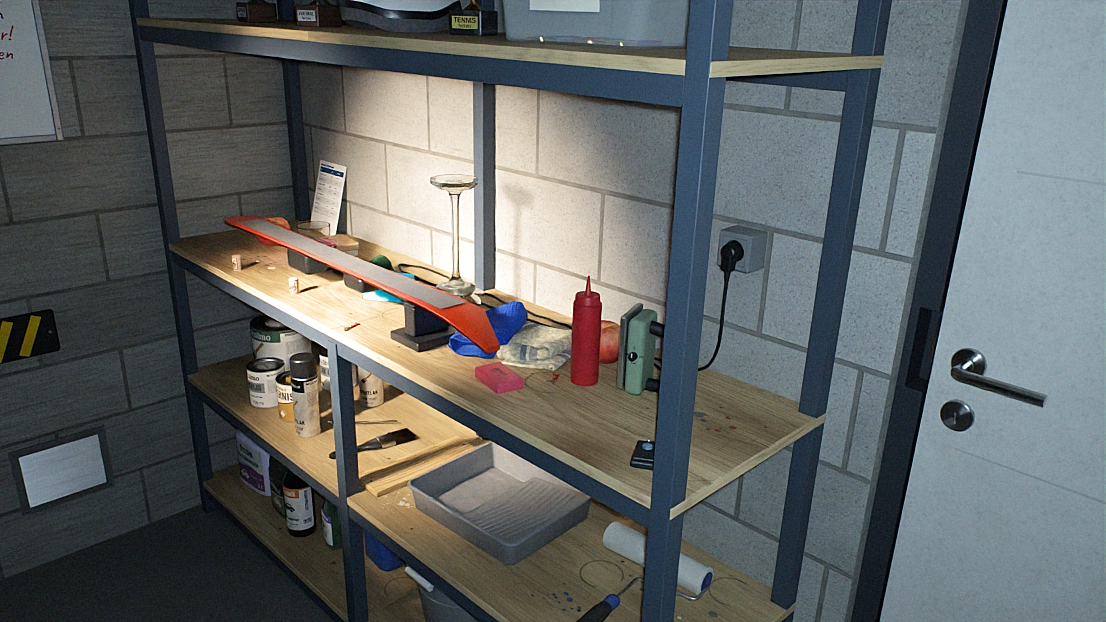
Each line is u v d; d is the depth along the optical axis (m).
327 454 2.064
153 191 2.322
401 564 2.226
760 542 1.627
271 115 2.505
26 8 1.990
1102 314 1.143
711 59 0.941
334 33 1.480
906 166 1.254
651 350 1.498
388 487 1.905
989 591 1.351
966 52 1.186
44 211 2.144
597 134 1.683
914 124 1.231
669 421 1.115
